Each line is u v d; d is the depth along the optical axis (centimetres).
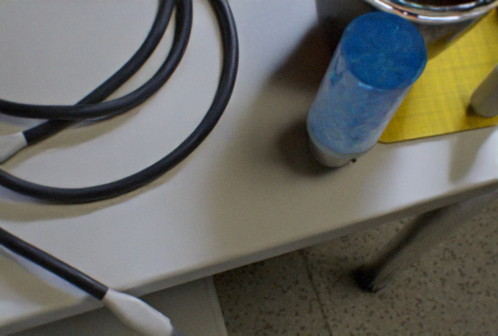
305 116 38.1
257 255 36.6
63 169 36.0
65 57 37.8
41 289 34.2
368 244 114.3
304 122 38.0
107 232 35.3
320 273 112.2
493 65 39.8
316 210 36.7
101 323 61.8
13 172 35.7
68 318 62.0
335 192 37.1
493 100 37.2
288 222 36.3
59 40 38.1
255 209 36.4
